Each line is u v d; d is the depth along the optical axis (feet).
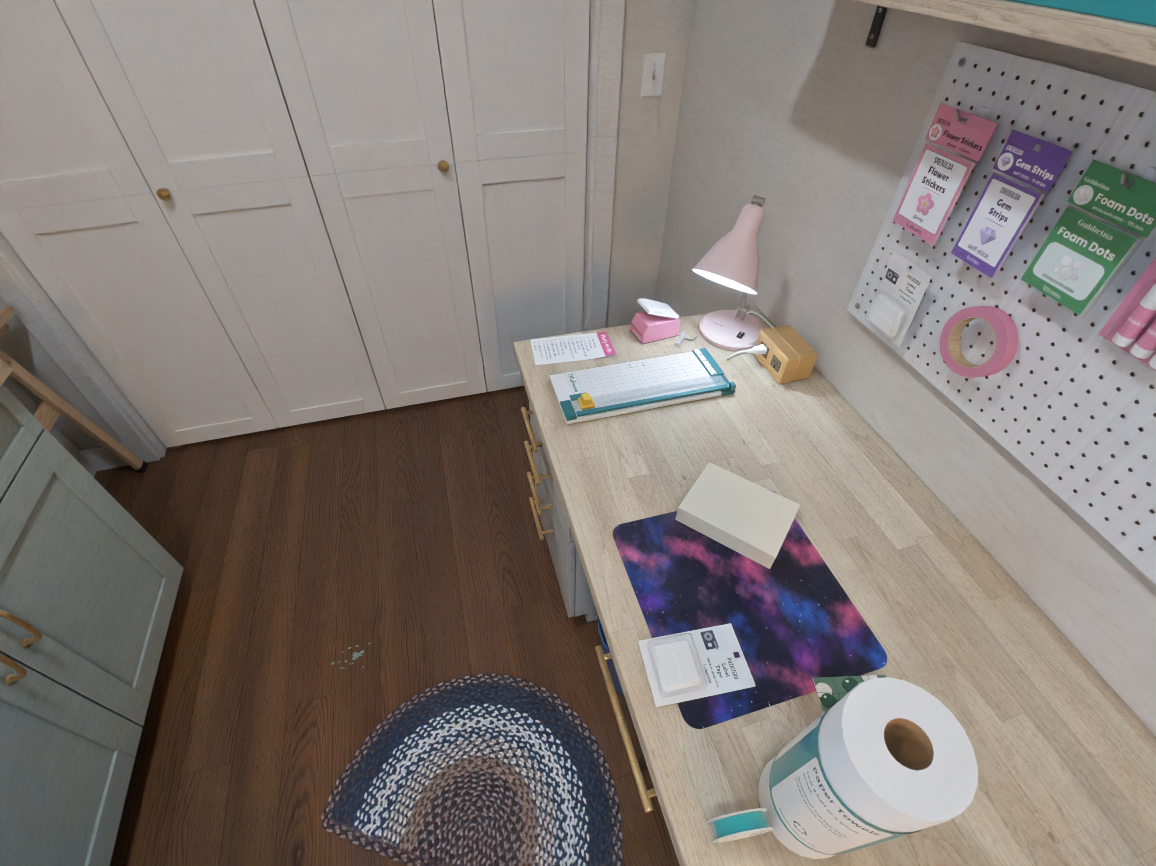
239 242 5.337
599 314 6.984
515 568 5.640
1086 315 2.210
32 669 3.269
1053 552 2.602
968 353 2.793
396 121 4.986
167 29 4.065
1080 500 2.369
